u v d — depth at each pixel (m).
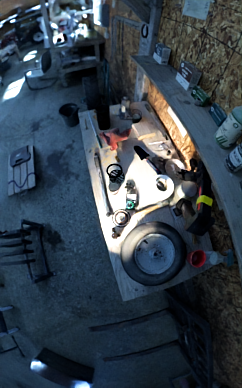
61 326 1.310
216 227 0.824
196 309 1.163
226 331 0.645
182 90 0.627
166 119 1.106
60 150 2.088
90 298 1.471
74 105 2.085
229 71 0.386
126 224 0.898
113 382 0.937
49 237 1.691
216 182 0.461
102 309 1.427
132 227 0.900
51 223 1.748
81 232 1.727
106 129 1.120
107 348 1.219
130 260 0.753
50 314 1.357
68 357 1.113
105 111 1.041
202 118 0.561
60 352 1.136
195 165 0.765
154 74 0.670
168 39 0.609
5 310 1.282
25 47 4.566
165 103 1.027
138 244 0.793
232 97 0.448
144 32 0.705
